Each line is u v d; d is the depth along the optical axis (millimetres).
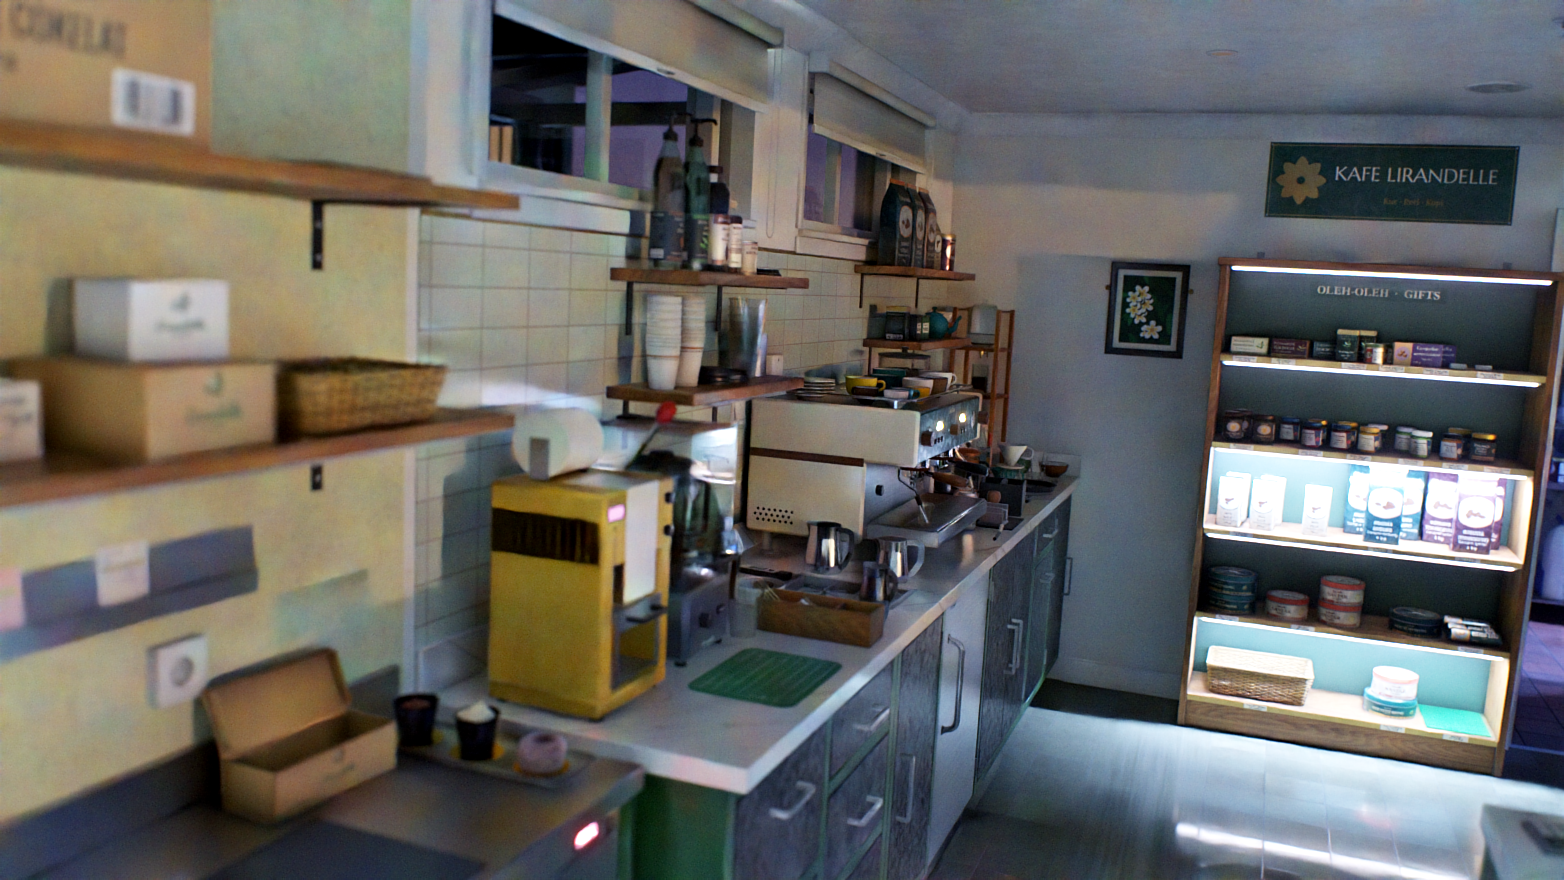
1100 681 5256
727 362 3249
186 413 1335
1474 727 4506
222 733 1653
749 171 3275
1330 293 4749
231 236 1664
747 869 2024
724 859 1932
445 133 2074
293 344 1793
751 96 3161
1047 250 5172
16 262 1373
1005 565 3937
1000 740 4168
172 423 1317
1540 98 4009
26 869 1431
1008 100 4767
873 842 2767
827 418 3283
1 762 1409
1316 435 4567
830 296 3954
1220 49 3579
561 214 2415
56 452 1324
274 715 1746
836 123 3773
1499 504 4475
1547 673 5731
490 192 1783
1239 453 4940
